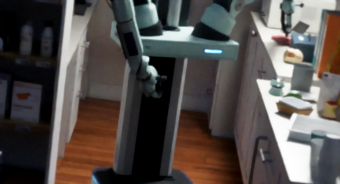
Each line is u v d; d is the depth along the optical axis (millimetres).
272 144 3408
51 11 4425
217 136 6078
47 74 4510
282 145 3167
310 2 5225
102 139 5750
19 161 4633
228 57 4073
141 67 3712
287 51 4429
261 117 3894
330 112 3558
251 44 5616
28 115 4293
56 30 4450
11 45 4326
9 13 4266
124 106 4341
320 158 2865
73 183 4975
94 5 6080
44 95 4539
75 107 5470
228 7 4066
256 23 5359
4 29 4178
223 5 4083
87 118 6125
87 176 5104
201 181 5271
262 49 4983
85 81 6504
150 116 4367
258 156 3827
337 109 3731
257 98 4972
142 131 4377
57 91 4228
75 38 5055
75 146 5556
